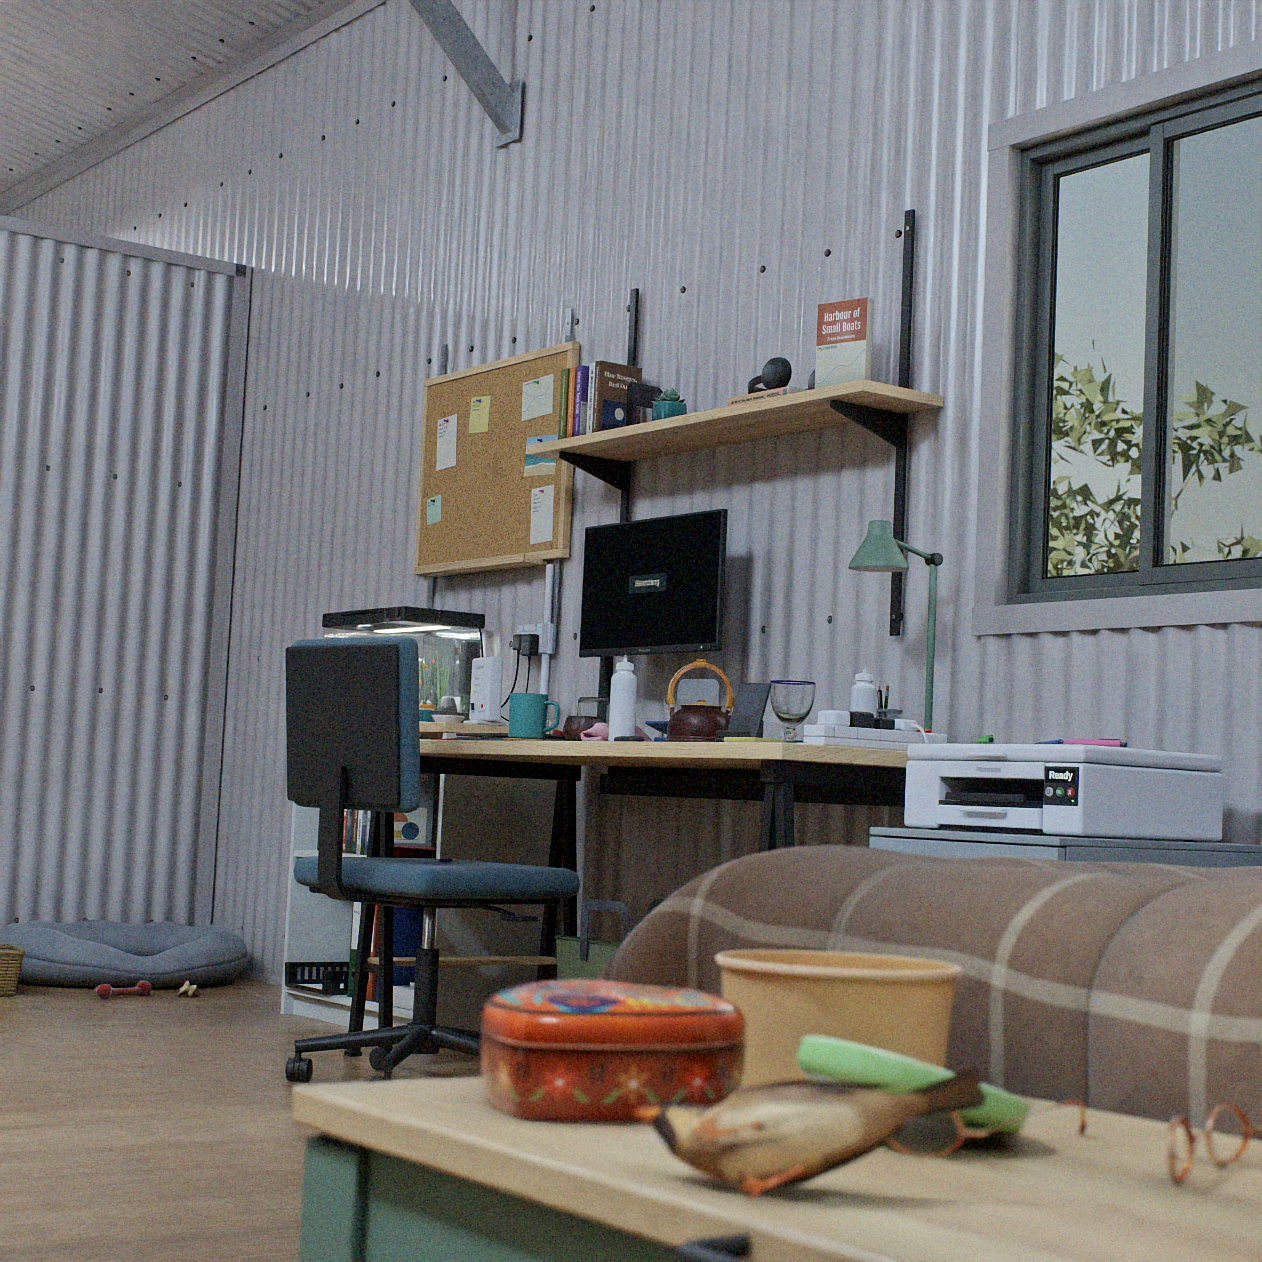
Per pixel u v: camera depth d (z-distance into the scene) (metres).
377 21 6.610
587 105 5.591
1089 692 4.031
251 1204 3.134
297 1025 5.511
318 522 6.660
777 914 1.558
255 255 7.177
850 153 4.728
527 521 5.611
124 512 6.927
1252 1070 1.189
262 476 6.989
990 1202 0.933
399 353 6.330
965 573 4.308
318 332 6.773
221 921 6.981
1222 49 3.892
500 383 5.782
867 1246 0.826
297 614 6.702
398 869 4.289
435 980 4.497
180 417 7.069
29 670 6.726
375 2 6.613
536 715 4.417
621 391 5.176
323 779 4.367
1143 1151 1.100
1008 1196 0.950
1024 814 3.460
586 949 4.258
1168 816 3.494
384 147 6.511
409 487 6.185
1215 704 3.787
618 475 5.270
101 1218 2.985
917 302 4.493
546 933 5.228
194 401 7.092
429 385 6.085
